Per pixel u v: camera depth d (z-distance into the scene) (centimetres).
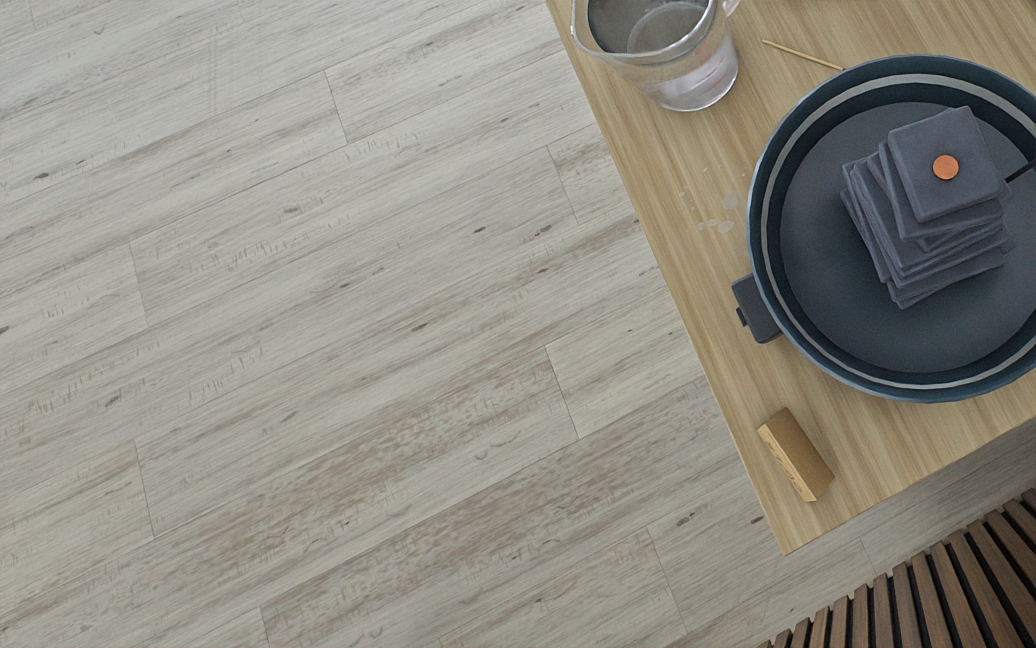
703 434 140.2
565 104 159.8
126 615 131.4
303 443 139.8
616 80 69.4
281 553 134.3
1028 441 139.7
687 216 65.6
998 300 62.6
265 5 166.9
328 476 138.1
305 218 152.5
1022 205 65.0
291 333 145.7
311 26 165.4
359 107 159.7
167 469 138.5
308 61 162.9
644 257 150.1
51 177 155.2
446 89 160.9
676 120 68.2
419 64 162.6
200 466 138.6
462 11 166.4
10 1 167.3
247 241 151.1
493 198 153.7
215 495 137.1
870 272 63.3
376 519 135.9
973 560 115.5
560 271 149.2
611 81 69.4
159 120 158.9
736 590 132.5
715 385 61.4
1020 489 137.3
